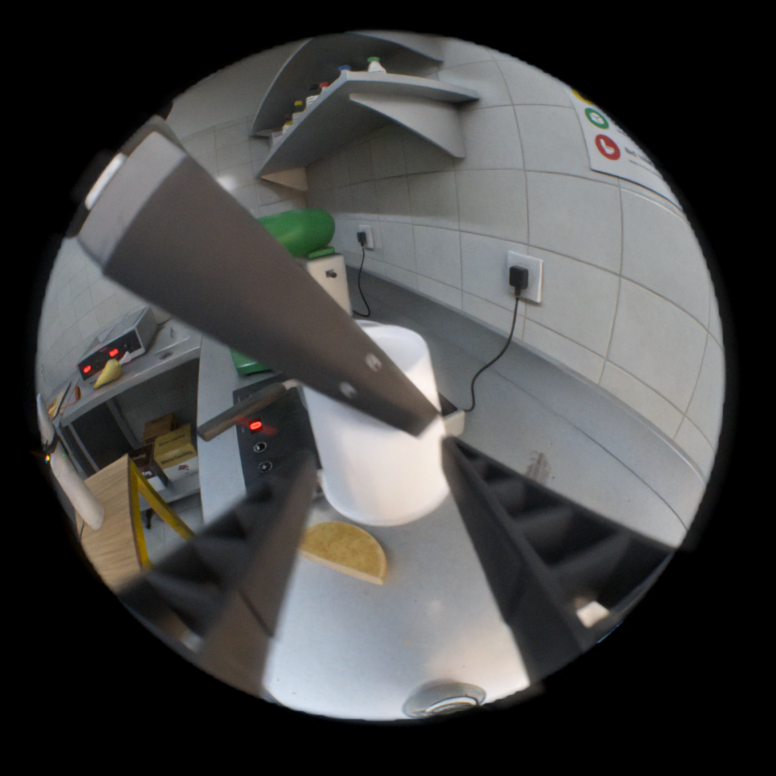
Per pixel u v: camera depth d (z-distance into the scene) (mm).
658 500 312
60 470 263
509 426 548
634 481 370
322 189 1293
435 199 673
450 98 401
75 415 796
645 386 357
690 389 258
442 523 407
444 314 802
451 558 357
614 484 383
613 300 376
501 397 619
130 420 1584
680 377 278
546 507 55
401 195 788
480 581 319
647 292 305
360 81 300
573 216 379
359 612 303
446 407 516
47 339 897
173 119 829
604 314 403
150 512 1380
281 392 426
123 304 1288
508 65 239
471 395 638
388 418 96
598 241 357
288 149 799
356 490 130
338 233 1318
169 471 1329
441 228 705
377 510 133
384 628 281
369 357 76
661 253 249
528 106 307
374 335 152
